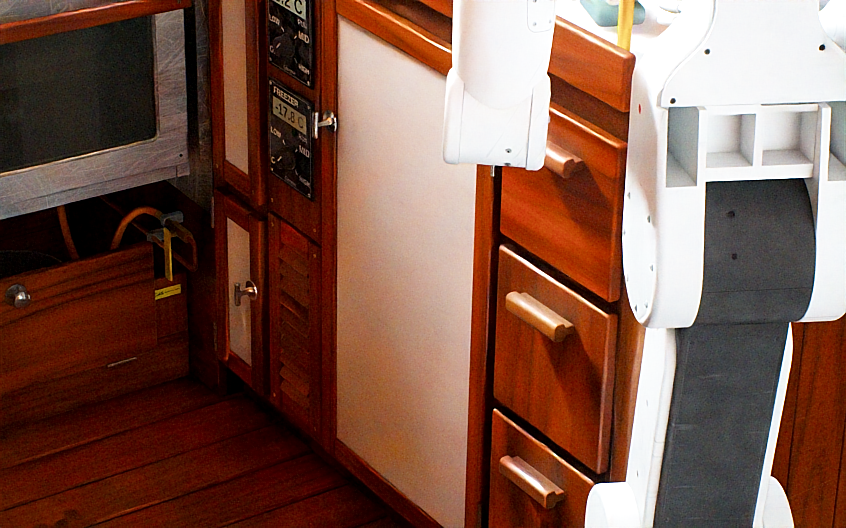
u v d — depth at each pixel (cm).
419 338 307.2
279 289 339.7
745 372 225.1
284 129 324.8
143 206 367.8
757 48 207.9
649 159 212.4
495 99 197.6
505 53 195.9
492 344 292.8
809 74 209.5
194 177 357.0
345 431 332.3
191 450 357.2
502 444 294.7
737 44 207.5
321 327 331.6
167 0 326.3
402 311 309.3
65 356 358.9
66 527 336.5
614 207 260.9
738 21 206.7
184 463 352.9
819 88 210.1
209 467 352.0
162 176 348.1
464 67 197.9
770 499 241.5
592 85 258.2
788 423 288.7
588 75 258.4
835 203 212.0
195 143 353.7
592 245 266.3
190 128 353.9
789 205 213.6
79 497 343.7
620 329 269.5
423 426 312.2
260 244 340.0
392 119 298.9
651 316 215.3
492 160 200.6
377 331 316.6
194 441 358.7
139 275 360.8
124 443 357.8
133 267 359.5
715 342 222.2
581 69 259.2
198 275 365.8
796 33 207.9
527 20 195.5
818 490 297.9
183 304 370.7
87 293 356.4
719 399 227.0
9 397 358.5
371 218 310.2
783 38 207.9
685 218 210.4
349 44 303.6
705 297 213.5
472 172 285.5
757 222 212.6
